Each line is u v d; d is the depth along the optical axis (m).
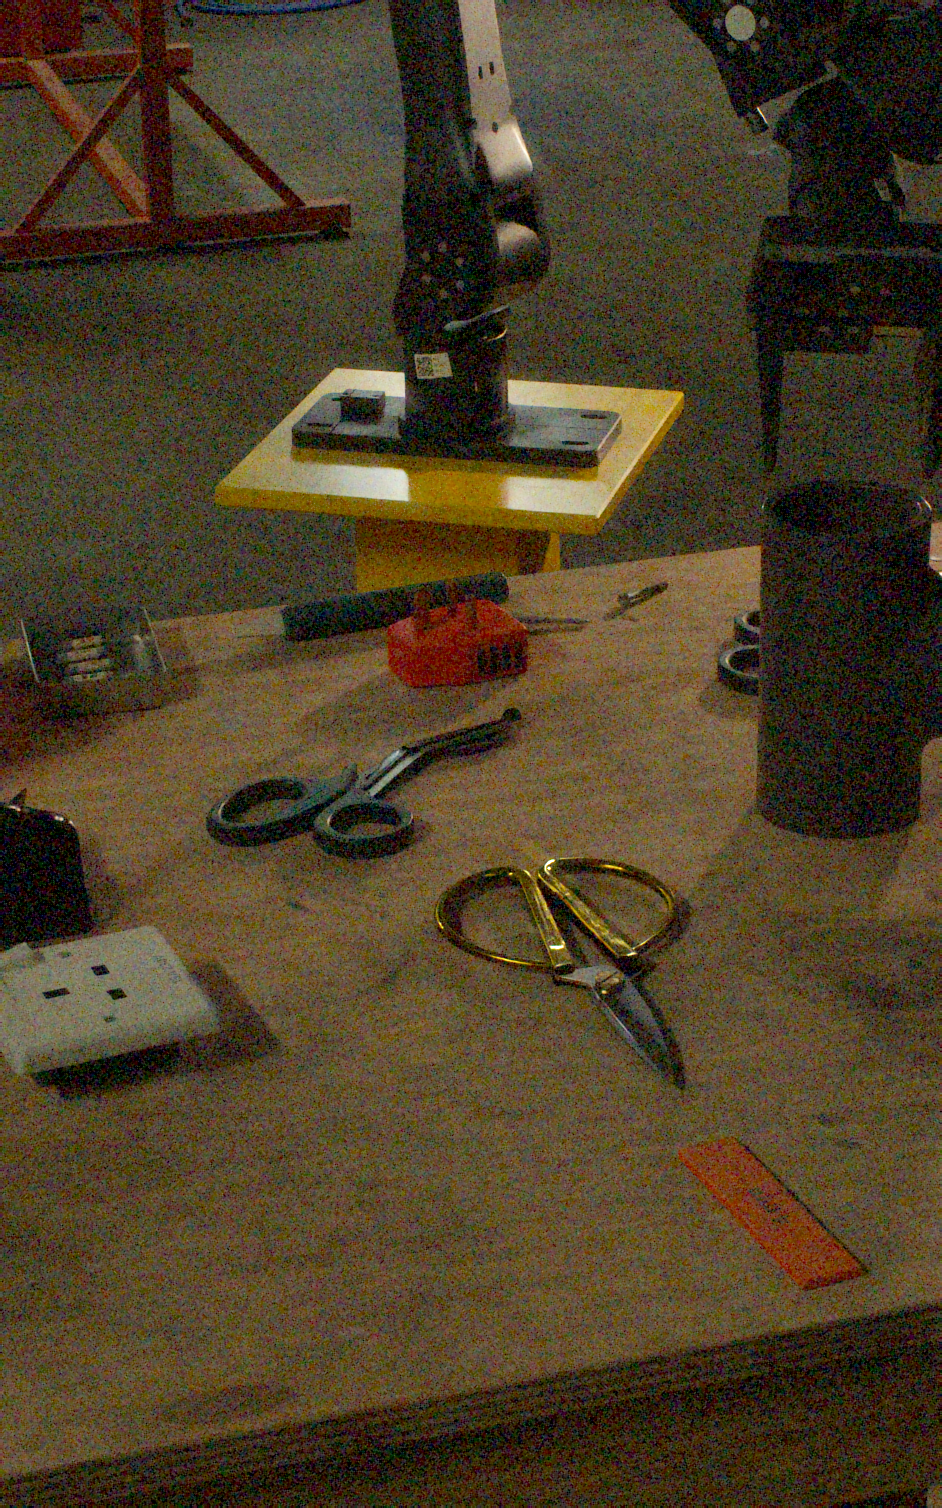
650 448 1.987
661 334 4.923
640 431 1.999
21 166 5.906
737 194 5.630
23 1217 1.246
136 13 5.232
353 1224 1.237
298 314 5.055
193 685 1.702
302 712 1.668
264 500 1.921
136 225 5.340
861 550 1.467
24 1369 1.157
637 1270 1.205
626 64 6.529
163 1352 1.164
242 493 1.924
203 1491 1.140
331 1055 1.352
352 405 2.013
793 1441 1.203
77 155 5.281
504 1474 1.173
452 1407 1.142
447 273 1.912
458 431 1.959
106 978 1.359
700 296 5.095
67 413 4.650
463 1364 1.154
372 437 1.971
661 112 6.166
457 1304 1.187
